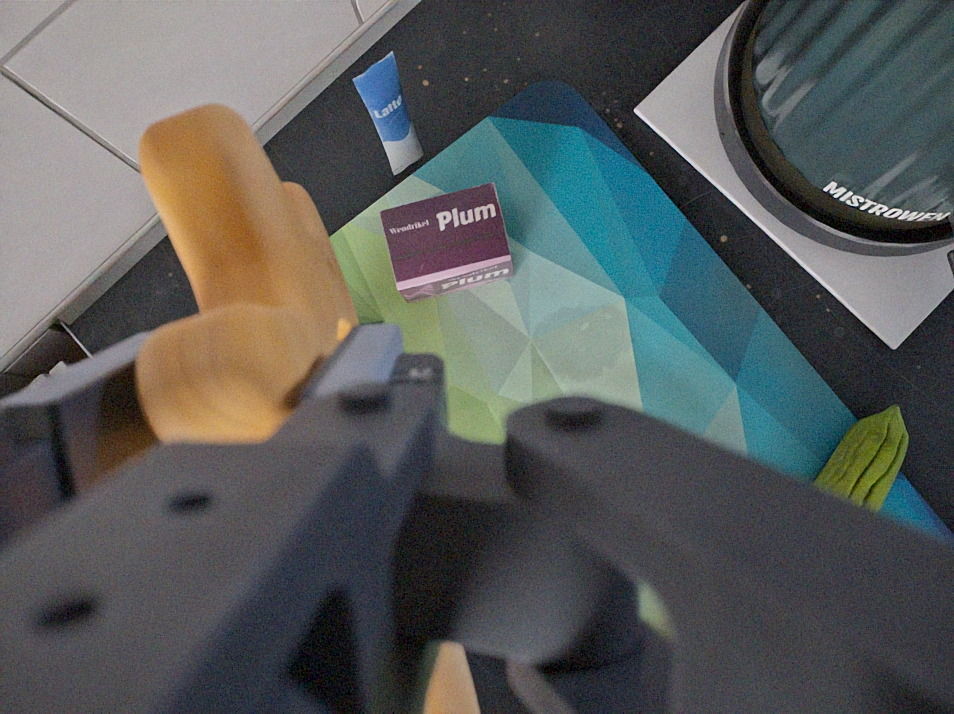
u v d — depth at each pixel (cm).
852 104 32.1
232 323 8.1
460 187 43.3
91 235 40.1
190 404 7.8
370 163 44.1
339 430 5.8
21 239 36.1
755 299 42.1
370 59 44.8
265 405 8.0
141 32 31.7
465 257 38.8
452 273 38.7
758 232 42.5
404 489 5.3
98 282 43.5
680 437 5.3
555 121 43.5
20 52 28.1
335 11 40.9
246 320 8.1
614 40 44.2
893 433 37.6
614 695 5.5
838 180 36.9
